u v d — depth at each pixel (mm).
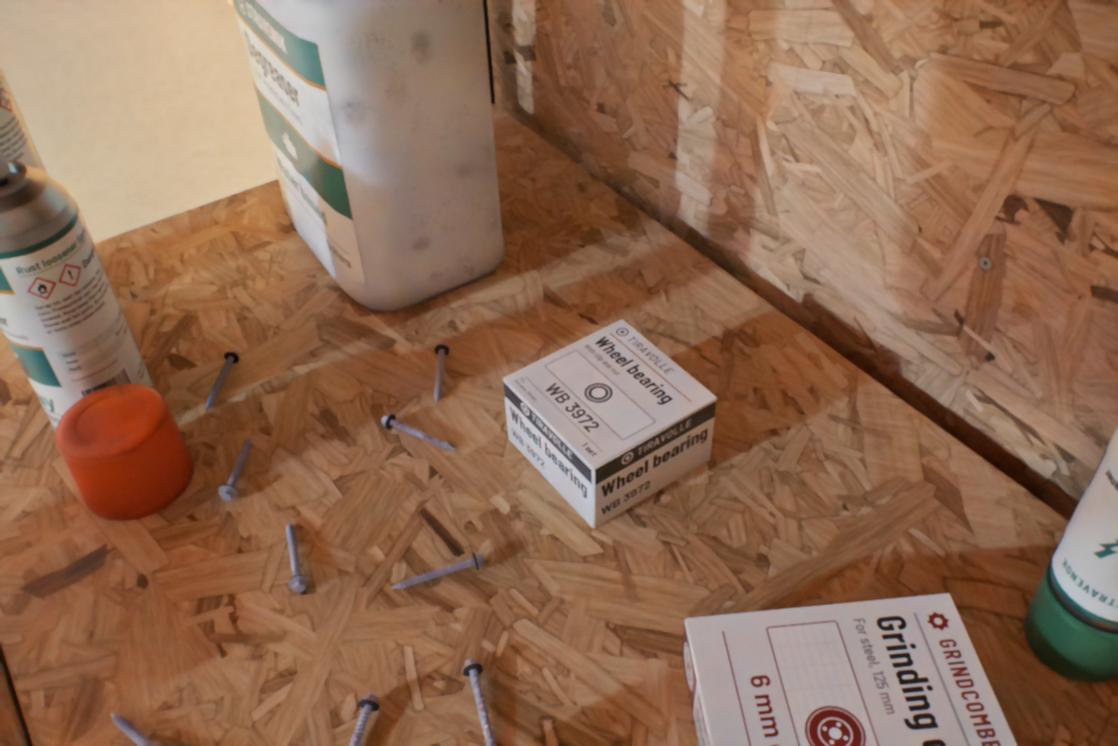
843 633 470
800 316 722
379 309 703
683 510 571
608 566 544
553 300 714
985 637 505
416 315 706
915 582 531
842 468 591
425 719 481
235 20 1566
